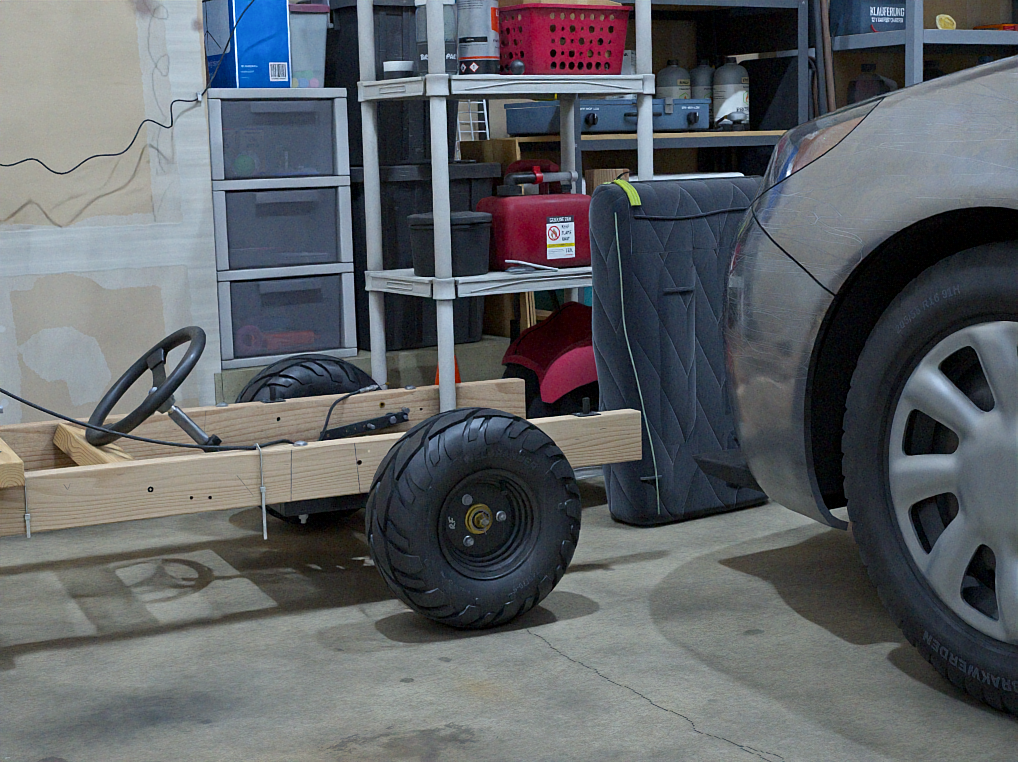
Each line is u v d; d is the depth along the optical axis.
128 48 3.376
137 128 3.404
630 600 2.766
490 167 3.898
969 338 2.148
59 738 2.182
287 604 2.798
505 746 2.109
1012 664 2.125
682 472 3.300
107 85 3.361
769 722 2.169
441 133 3.176
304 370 3.290
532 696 2.297
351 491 2.704
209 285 3.526
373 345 3.486
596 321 3.256
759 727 2.152
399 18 3.782
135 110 3.398
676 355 3.240
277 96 3.607
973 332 2.136
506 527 2.641
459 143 4.226
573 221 3.426
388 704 2.280
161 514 2.573
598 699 2.277
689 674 2.373
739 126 4.361
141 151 3.414
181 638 2.618
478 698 2.295
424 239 3.288
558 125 4.127
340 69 3.862
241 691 2.352
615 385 3.240
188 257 3.494
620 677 2.369
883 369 2.266
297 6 3.681
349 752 2.102
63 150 3.327
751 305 2.510
